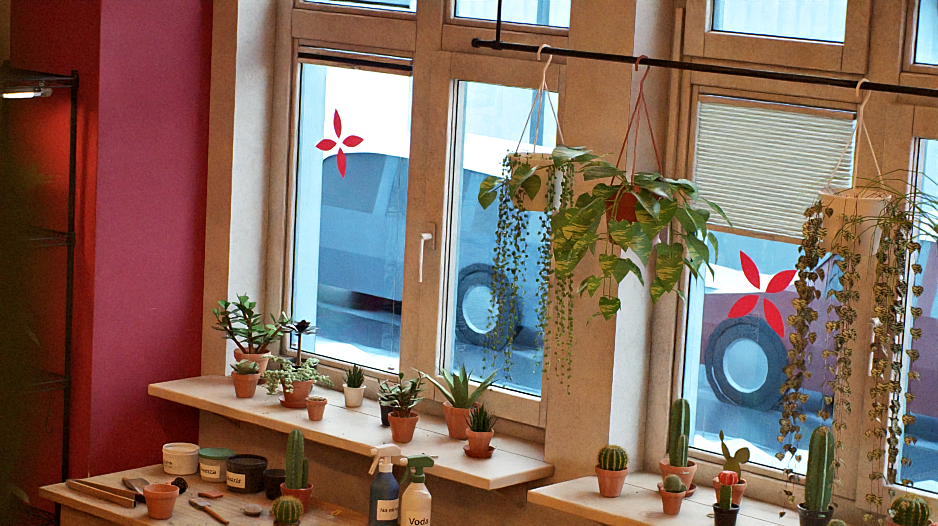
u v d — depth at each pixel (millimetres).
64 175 6311
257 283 6576
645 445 5699
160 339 6470
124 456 6435
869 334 5143
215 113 6470
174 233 6451
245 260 6529
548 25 5832
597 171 4839
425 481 6030
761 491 5471
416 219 6165
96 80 6182
